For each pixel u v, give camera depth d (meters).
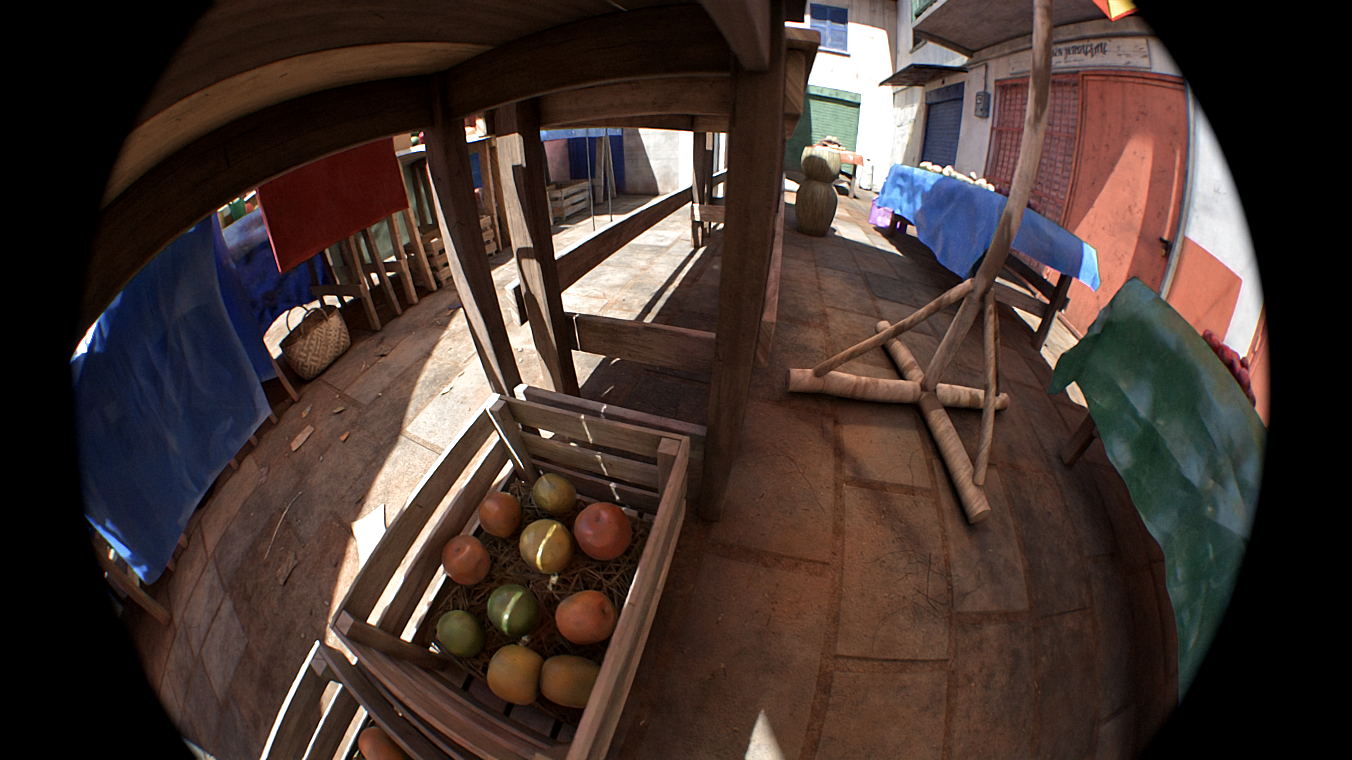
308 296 1.313
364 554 0.495
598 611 0.339
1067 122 0.920
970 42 1.543
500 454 0.555
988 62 1.576
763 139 0.237
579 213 2.634
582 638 0.323
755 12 0.097
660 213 1.287
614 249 0.988
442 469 0.419
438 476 0.411
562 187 2.687
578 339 0.747
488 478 0.527
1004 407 0.785
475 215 0.402
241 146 0.076
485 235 1.731
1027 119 0.271
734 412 0.437
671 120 1.147
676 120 1.197
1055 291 0.969
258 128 0.084
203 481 0.107
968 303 0.598
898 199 2.005
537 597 0.409
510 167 0.470
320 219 0.231
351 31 0.073
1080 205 1.089
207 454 0.118
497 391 0.578
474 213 0.399
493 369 0.541
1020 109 1.431
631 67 0.229
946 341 0.694
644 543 0.482
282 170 0.133
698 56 0.211
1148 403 0.251
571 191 2.411
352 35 0.079
